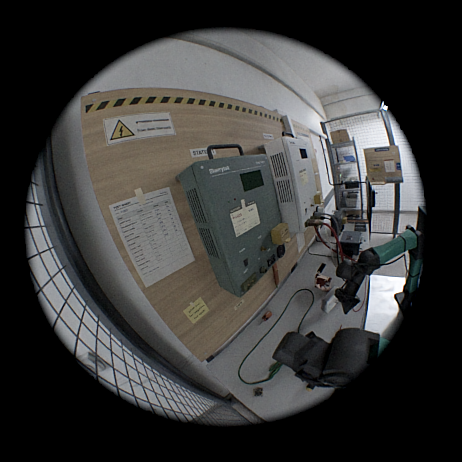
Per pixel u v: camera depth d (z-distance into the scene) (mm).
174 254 389
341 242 858
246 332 610
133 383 320
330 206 1951
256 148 606
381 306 423
